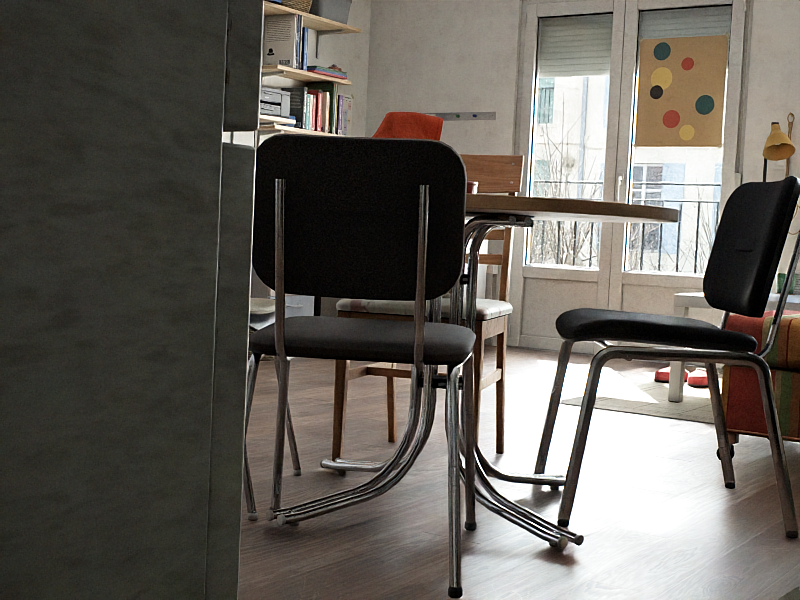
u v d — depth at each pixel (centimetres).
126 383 30.3
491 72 713.6
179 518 32.2
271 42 671.9
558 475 313.5
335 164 213.0
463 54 724.1
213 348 32.9
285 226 215.0
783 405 351.4
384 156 211.8
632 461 355.9
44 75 27.5
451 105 729.4
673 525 276.9
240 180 33.7
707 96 643.8
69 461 28.9
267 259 220.7
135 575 31.0
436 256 216.4
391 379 362.7
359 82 756.7
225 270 33.5
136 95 29.9
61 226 28.2
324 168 213.5
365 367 341.1
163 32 30.5
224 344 33.6
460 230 216.0
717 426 321.9
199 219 32.1
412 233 215.1
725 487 323.9
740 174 630.0
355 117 755.7
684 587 227.0
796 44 614.2
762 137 624.7
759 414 355.4
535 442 381.0
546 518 277.7
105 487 29.9
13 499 27.6
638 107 665.5
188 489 32.5
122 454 30.3
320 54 721.2
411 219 214.5
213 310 32.8
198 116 31.8
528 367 603.0
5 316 27.0
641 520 280.4
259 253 221.1
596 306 679.3
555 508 288.5
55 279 28.1
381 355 221.0
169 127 30.9
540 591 219.9
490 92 714.2
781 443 269.8
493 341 716.2
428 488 304.3
